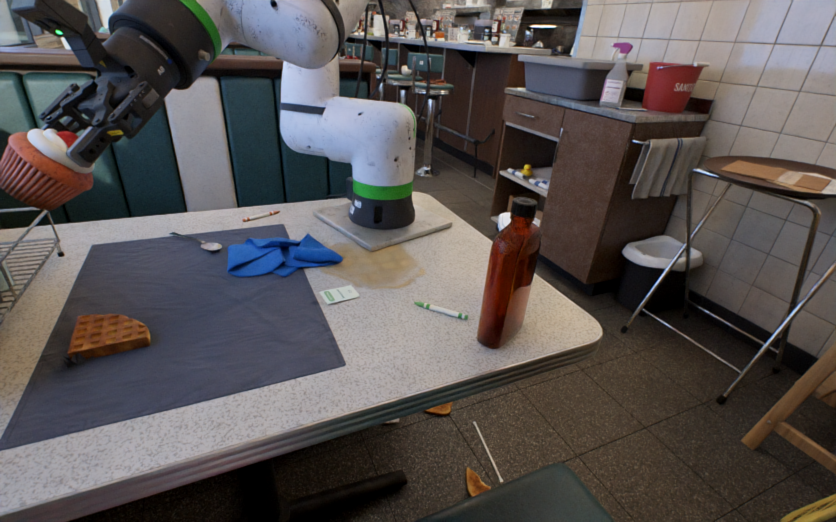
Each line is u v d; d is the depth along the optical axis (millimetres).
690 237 1741
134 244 828
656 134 1820
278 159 1408
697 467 1326
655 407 1538
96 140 422
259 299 686
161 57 480
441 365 574
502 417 1458
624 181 1875
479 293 741
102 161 1212
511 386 1591
